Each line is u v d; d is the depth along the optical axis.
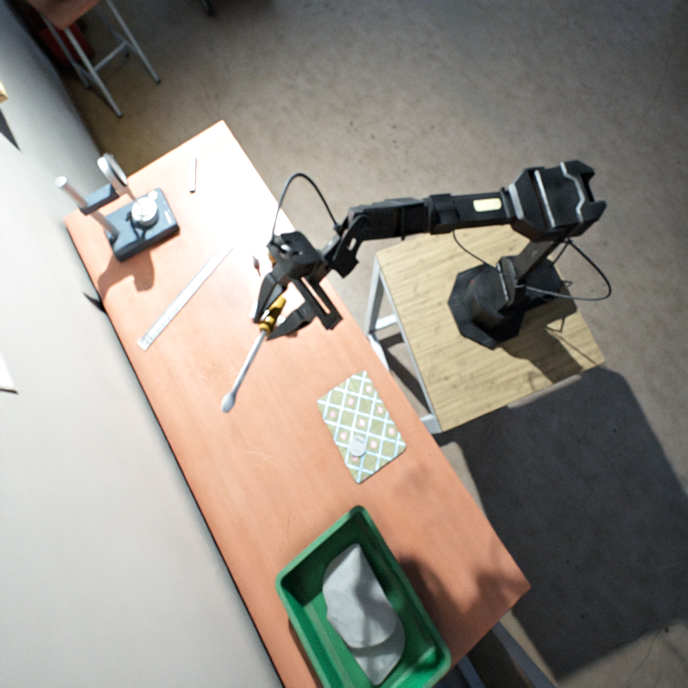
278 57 2.152
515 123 2.016
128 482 0.577
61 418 0.517
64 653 0.342
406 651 0.656
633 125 2.007
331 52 2.160
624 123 2.011
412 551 0.702
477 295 0.846
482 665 1.360
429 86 2.088
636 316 1.716
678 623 1.392
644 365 1.655
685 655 1.365
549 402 1.614
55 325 0.633
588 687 1.341
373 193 1.903
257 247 0.876
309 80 2.105
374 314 1.346
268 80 2.107
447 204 0.485
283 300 0.558
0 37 1.349
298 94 2.078
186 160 0.943
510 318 0.863
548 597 1.417
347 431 0.759
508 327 0.902
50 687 0.316
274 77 2.112
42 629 0.336
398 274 0.951
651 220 1.851
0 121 0.909
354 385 0.785
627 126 2.006
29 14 1.989
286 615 0.675
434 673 0.610
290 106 2.056
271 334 0.513
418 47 2.166
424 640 0.660
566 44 2.166
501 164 1.945
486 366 0.885
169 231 0.875
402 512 0.720
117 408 0.669
